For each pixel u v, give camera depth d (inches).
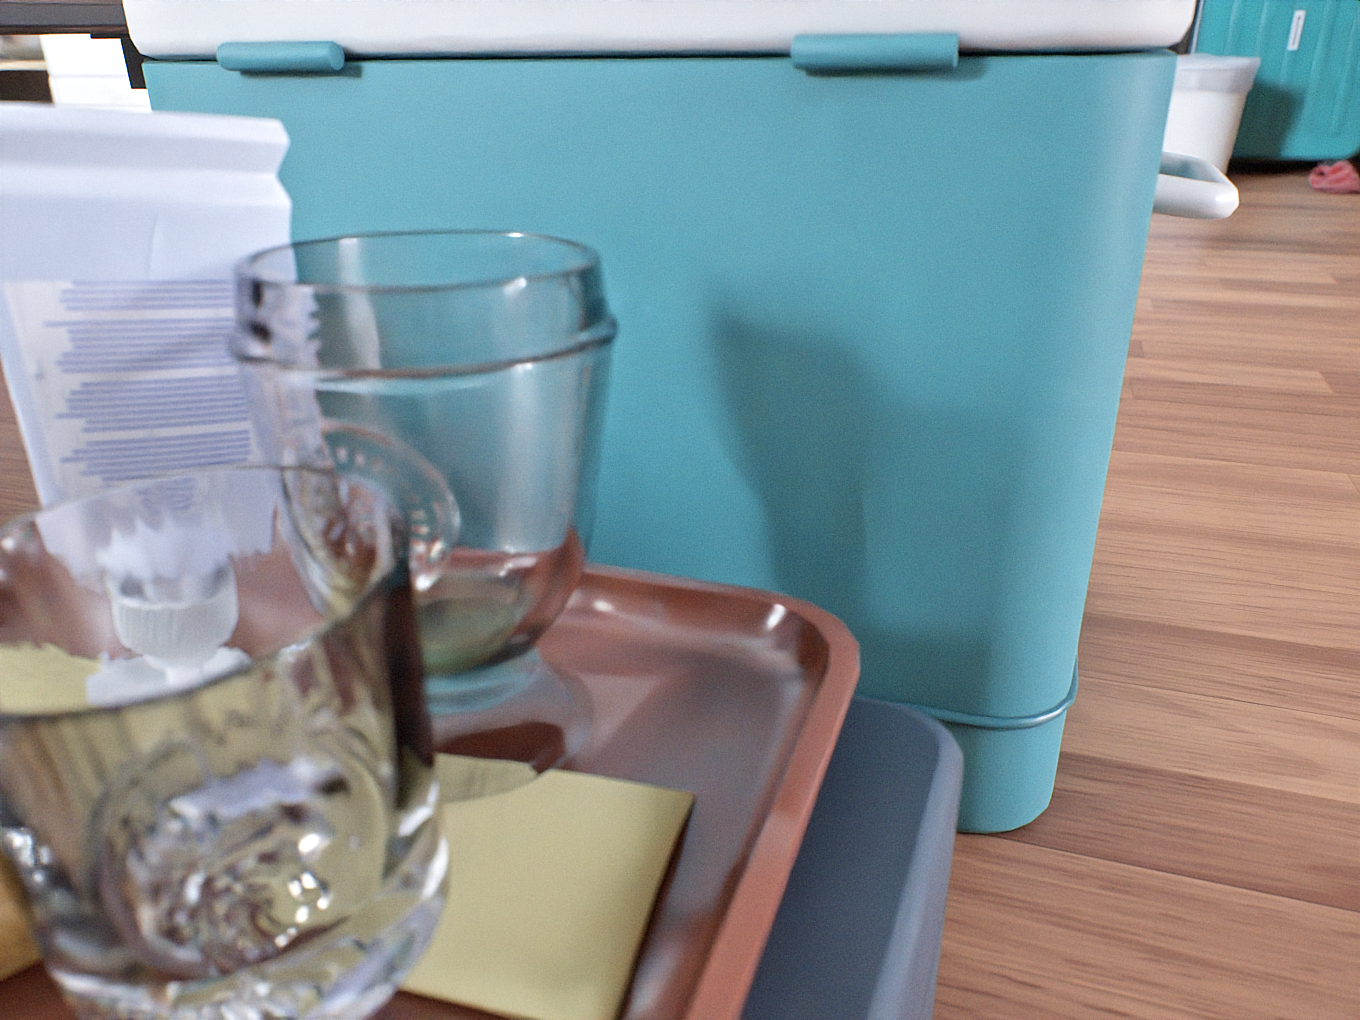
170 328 10.28
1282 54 84.09
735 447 15.61
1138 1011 14.15
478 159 15.05
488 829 9.99
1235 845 16.95
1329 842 16.98
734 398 15.29
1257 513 28.25
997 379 13.95
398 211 15.82
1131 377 39.10
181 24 15.62
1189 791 18.15
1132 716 20.13
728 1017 7.52
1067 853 16.85
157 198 9.81
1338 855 16.72
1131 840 17.09
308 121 15.69
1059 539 14.85
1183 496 29.33
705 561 16.60
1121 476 30.67
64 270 9.69
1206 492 29.55
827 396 14.81
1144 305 48.86
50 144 9.34
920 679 16.21
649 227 14.64
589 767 10.99
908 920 9.37
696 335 15.08
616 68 13.89
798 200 13.83
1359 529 27.28
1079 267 13.17
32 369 9.91
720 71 13.48
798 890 9.65
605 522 16.91
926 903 9.70
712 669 12.59
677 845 9.93
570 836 9.88
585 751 11.23
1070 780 18.46
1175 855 16.77
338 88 15.31
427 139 15.18
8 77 143.45
